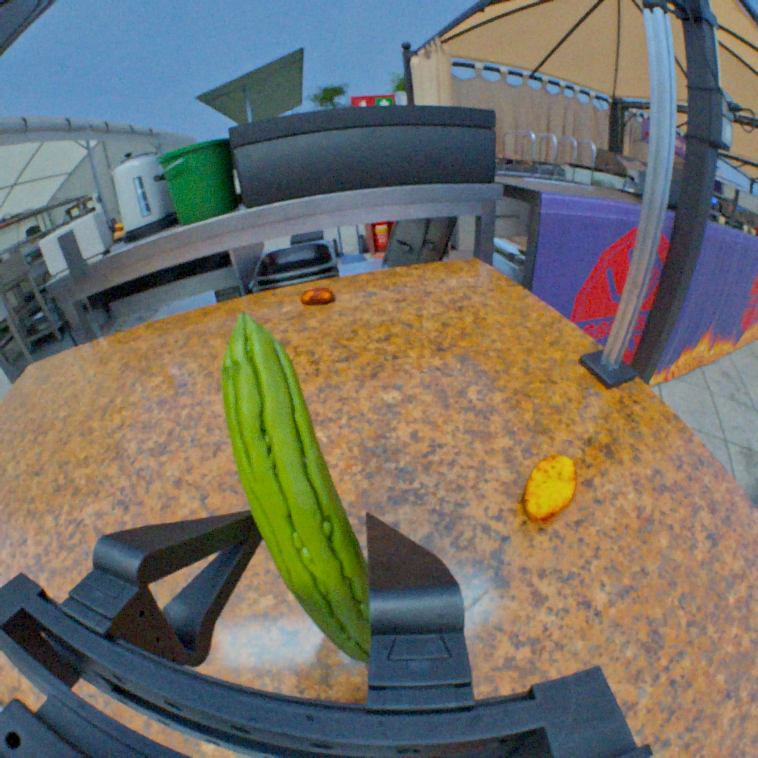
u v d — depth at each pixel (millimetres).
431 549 206
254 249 931
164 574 66
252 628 165
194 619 75
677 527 167
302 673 140
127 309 742
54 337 2690
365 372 377
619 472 225
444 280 577
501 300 497
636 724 65
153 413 352
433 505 235
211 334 500
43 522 215
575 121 2657
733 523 143
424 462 269
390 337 433
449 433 292
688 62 282
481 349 392
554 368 348
